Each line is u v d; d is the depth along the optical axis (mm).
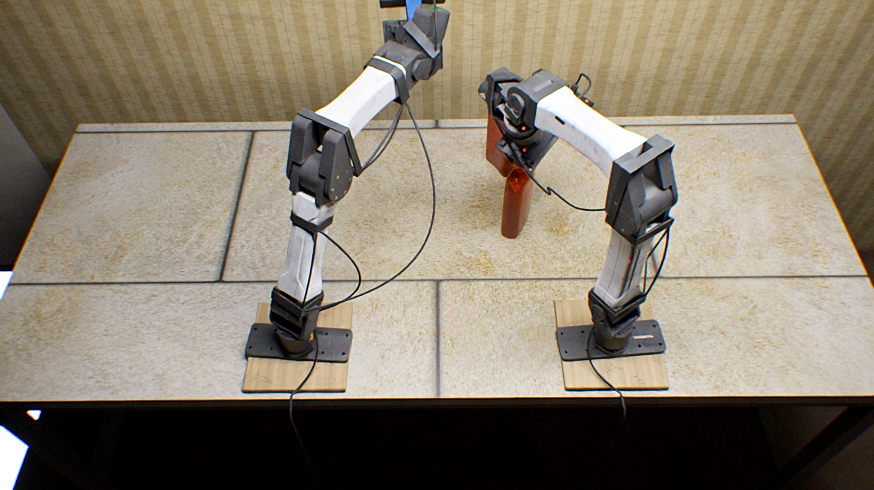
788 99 1850
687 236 1496
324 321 1369
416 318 1384
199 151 1682
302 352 1307
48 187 2117
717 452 1981
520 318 1379
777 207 1540
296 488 1942
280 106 1863
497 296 1412
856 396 1271
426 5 1235
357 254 1484
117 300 1424
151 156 1675
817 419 2035
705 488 1920
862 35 1691
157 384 1308
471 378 1302
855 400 1284
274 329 1348
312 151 1117
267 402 1298
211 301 1418
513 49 1718
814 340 1337
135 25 1661
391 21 1321
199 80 1792
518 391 1284
